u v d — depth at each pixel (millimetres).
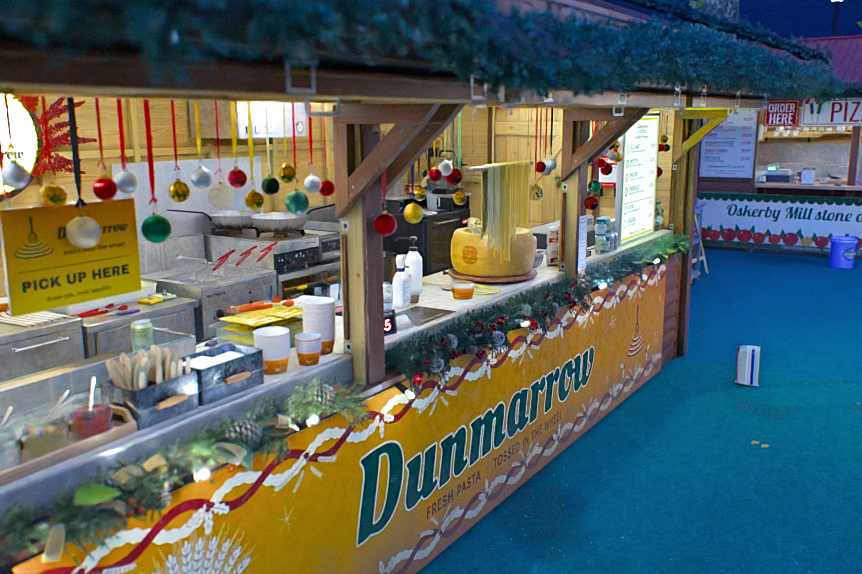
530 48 1750
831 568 3410
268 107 5300
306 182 2765
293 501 2650
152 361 2365
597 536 3660
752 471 4328
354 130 2769
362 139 2760
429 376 3171
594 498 4023
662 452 4571
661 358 6023
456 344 3282
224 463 2325
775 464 4415
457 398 3497
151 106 5116
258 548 2533
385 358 3035
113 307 4405
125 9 940
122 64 1336
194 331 4609
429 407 3309
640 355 5592
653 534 3678
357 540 2976
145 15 900
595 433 4848
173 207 5273
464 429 3578
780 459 4479
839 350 6554
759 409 5240
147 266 5027
